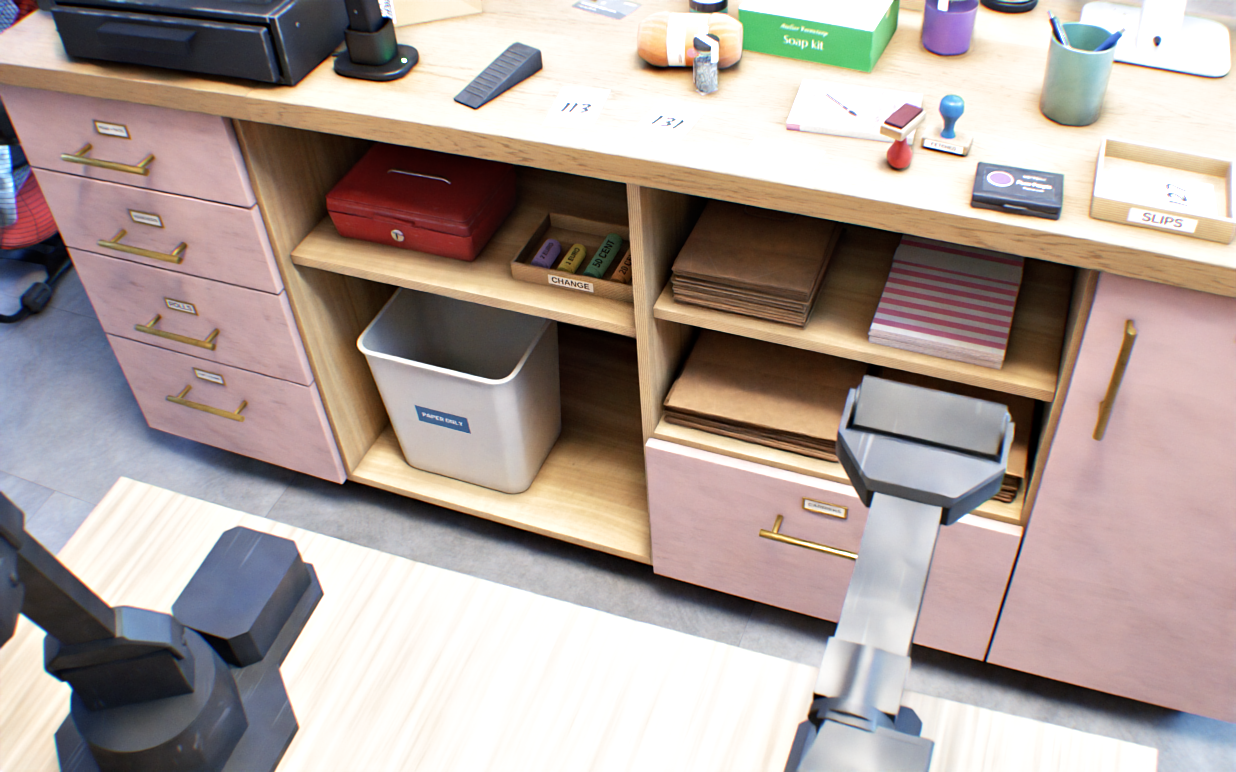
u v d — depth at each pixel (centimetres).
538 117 140.7
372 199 171.8
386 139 145.4
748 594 186.1
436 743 94.5
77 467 228.6
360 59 149.7
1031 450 163.9
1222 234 116.2
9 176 264.3
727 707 95.8
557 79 147.3
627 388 222.0
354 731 95.6
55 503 221.7
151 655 85.4
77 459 230.3
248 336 188.7
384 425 217.3
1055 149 130.7
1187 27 149.2
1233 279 115.0
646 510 200.0
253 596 99.6
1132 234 118.6
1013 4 154.5
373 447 214.0
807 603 182.0
